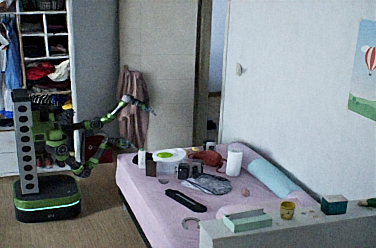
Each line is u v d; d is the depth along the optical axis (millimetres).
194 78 5472
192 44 5325
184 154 4041
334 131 3288
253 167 3970
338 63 3174
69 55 4754
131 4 5078
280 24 3761
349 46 3058
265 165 3918
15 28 4622
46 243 3990
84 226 4238
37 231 4149
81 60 5297
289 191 3556
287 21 3668
